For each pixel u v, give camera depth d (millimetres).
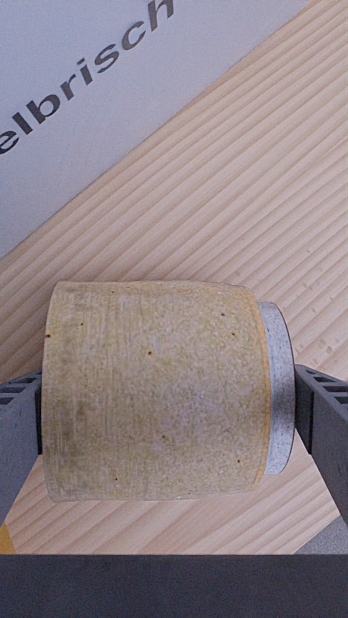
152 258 227
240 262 226
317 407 136
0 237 182
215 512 223
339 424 118
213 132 228
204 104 229
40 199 178
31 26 102
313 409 141
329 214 226
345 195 226
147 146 229
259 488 223
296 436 223
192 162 228
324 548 1104
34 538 225
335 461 121
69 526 225
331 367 224
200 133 228
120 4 116
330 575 58
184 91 187
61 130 147
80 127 153
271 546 222
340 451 117
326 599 55
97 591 56
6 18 95
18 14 96
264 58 229
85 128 156
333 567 60
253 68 229
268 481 223
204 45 165
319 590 56
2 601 55
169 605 54
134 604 54
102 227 228
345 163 226
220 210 227
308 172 227
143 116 180
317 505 222
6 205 163
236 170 227
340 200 226
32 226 194
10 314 228
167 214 228
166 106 187
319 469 135
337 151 226
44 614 53
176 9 135
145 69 151
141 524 224
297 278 225
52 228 229
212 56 178
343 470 115
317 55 228
